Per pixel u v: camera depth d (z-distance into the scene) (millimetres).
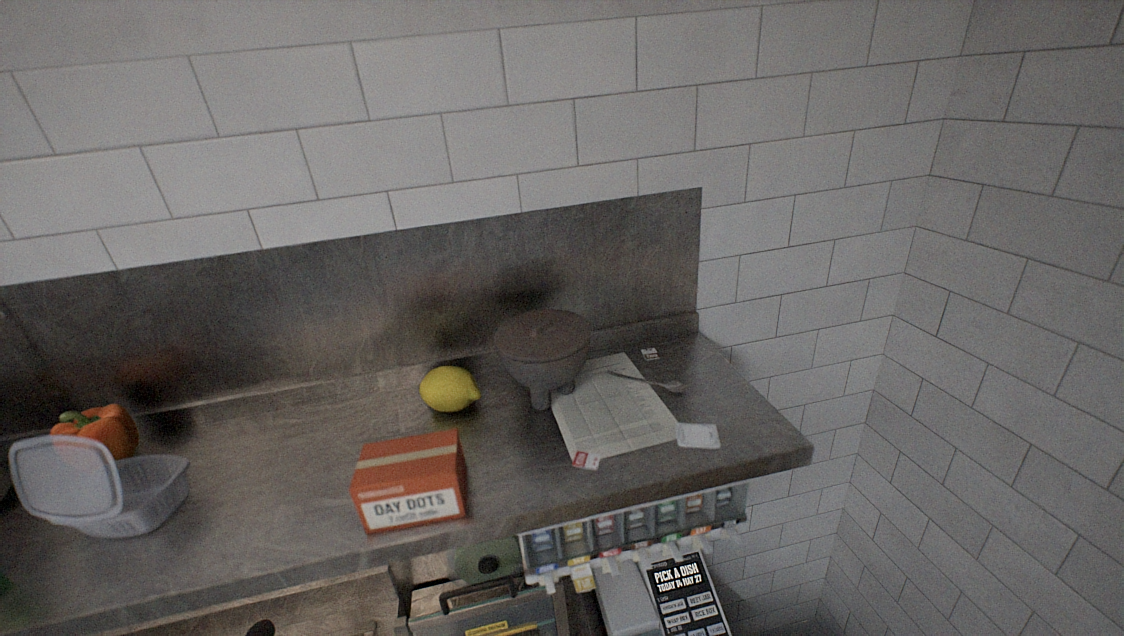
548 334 697
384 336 787
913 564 1056
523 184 732
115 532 567
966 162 801
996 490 844
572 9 645
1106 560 700
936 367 920
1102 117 623
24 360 690
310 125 642
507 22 636
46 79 567
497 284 788
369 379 802
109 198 632
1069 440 721
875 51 752
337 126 649
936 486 964
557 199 752
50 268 653
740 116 753
